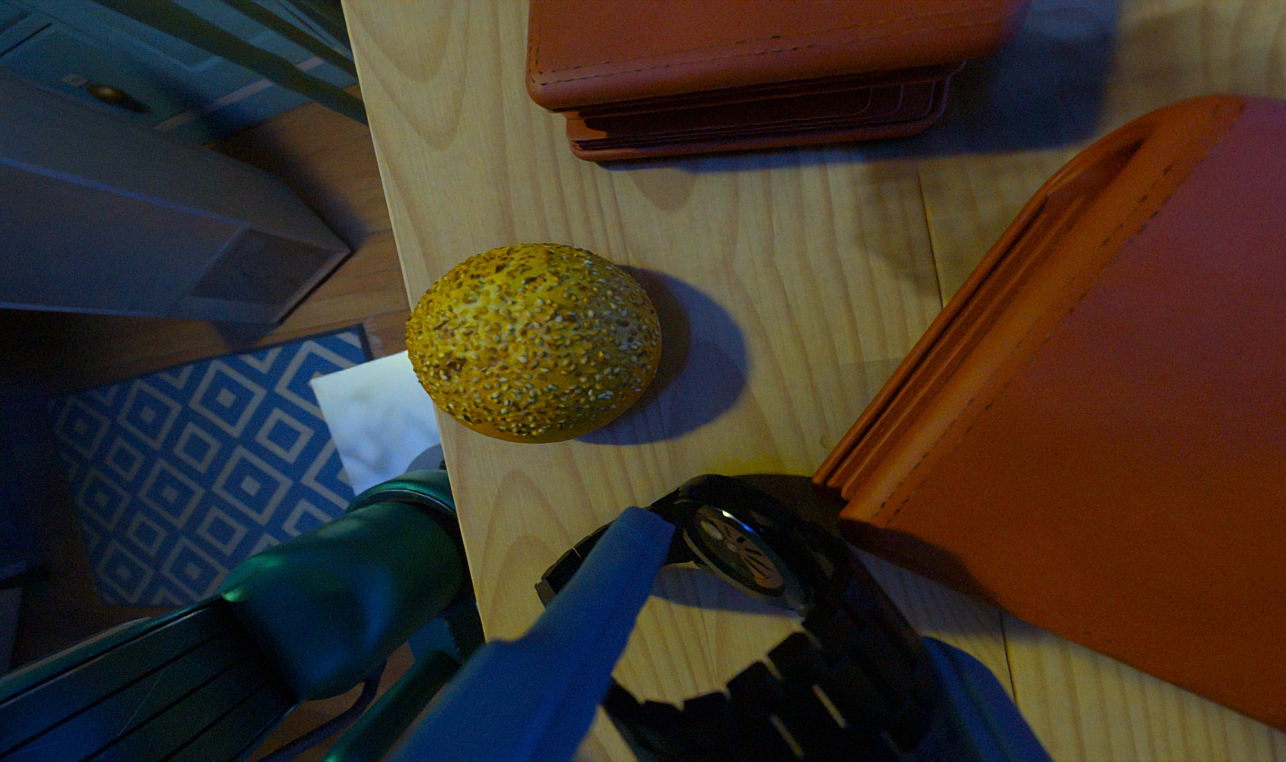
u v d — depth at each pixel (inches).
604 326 2.91
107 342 55.32
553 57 2.74
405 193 4.62
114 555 58.91
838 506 3.40
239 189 35.71
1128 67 2.84
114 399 55.66
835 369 3.56
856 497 2.61
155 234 29.56
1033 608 2.27
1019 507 2.24
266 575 5.28
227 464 50.46
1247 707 2.07
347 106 12.73
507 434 3.31
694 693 4.19
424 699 7.50
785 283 3.61
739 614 3.99
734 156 3.63
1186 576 2.08
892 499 2.43
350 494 45.25
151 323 52.44
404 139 4.56
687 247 3.82
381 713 6.95
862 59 2.35
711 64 2.51
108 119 30.40
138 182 27.38
